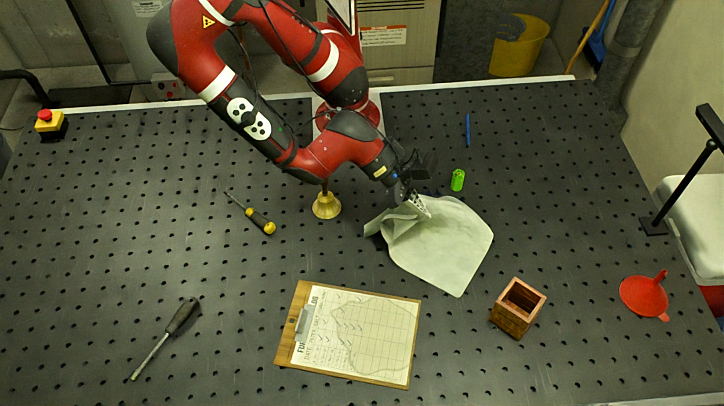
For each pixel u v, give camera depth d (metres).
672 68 2.208
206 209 1.524
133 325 1.312
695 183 1.737
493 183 1.581
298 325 1.287
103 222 1.501
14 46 3.178
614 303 1.330
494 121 1.723
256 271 1.399
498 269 1.393
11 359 1.263
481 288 1.360
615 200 1.524
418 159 1.205
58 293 1.368
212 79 1.082
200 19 1.006
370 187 1.565
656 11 2.197
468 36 2.508
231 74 1.110
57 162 1.641
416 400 1.193
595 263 1.400
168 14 1.011
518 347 1.264
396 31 2.344
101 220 1.506
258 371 1.250
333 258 1.420
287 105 1.782
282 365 1.243
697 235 1.615
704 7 1.991
